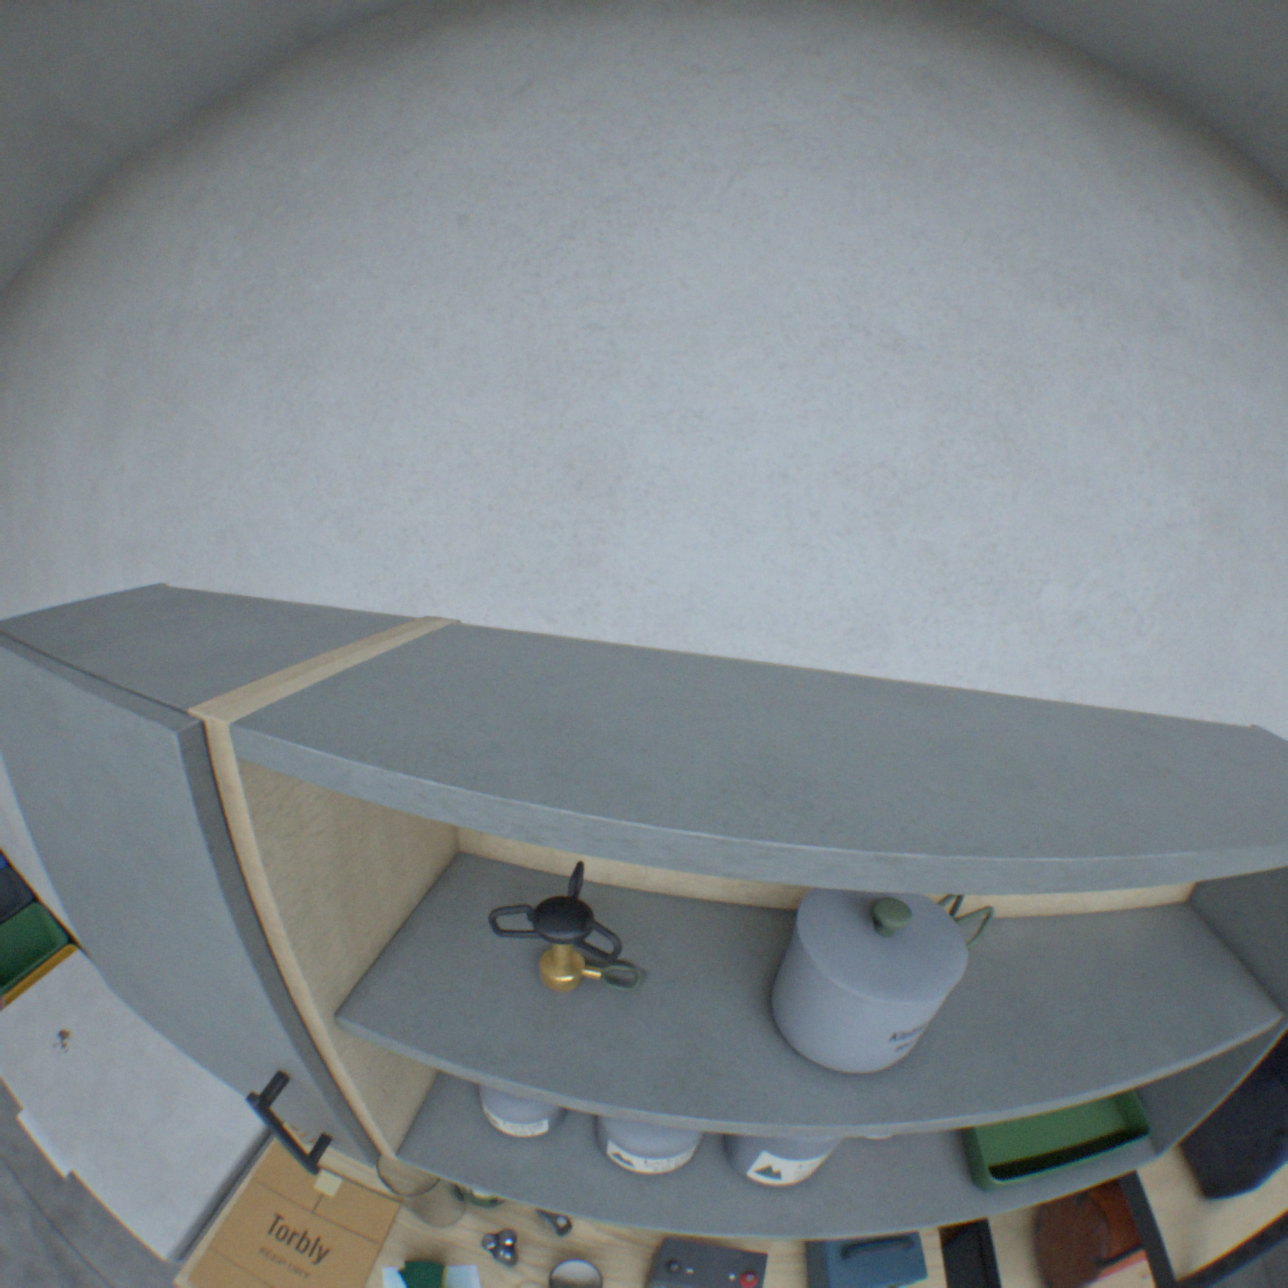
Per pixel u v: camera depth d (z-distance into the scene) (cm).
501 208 34.1
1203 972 25.2
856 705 30.8
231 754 20.1
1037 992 30.1
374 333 38.5
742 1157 34.1
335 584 45.2
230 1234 35.2
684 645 41.1
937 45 22.0
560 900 33.7
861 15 22.4
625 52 27.9
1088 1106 31.7
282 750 19.3
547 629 42.7
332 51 29.3
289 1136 24.8
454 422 39.6
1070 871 14.8
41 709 21.9
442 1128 36.5
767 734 25.4
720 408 36.1
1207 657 32.1
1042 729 28.4
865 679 36.7
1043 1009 28.2
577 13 26.6
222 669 25.7
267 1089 24.7
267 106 32.1
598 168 32.1
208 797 20.1
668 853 17.1
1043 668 36.2
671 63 27.8
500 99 30.7
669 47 27.2
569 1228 56.6
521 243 34.8
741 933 40.2
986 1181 26.4
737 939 39.5
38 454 51.6
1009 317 29.8
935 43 22.0
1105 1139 26.3
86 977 75.9
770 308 33.5
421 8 27.0
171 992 28.3
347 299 38.0
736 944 38.9
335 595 45.5
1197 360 25.6
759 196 30.9
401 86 30.8
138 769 19.6
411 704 24.8
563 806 17.6
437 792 18.1
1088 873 14.7
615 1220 29.3
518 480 40.0
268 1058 26.6
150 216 37.7
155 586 47.5
